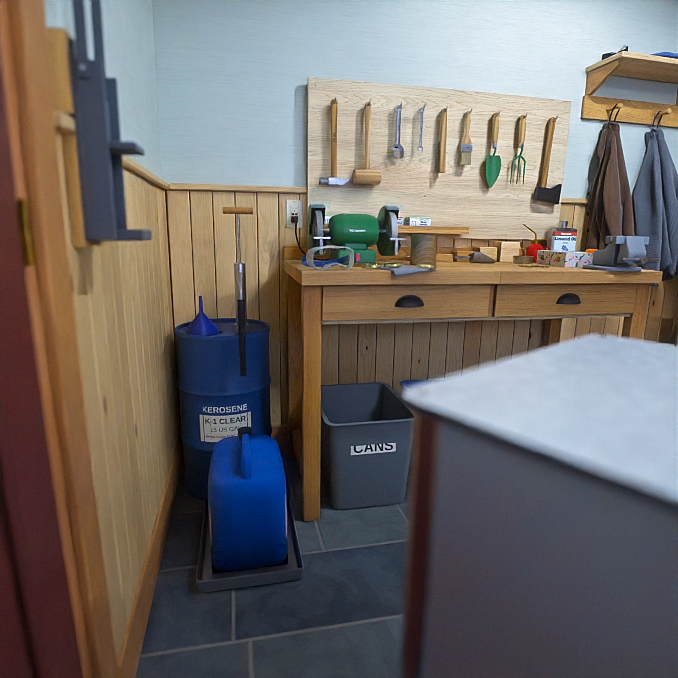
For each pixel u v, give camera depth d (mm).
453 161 2025
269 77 1840
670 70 2038
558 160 2127
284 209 1955
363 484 1736
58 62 725
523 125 2007
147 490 1335
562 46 2061
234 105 1836
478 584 405
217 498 1352
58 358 705
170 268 1913
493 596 394
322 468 1913
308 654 1143
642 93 2192
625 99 2160
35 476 645
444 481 420
